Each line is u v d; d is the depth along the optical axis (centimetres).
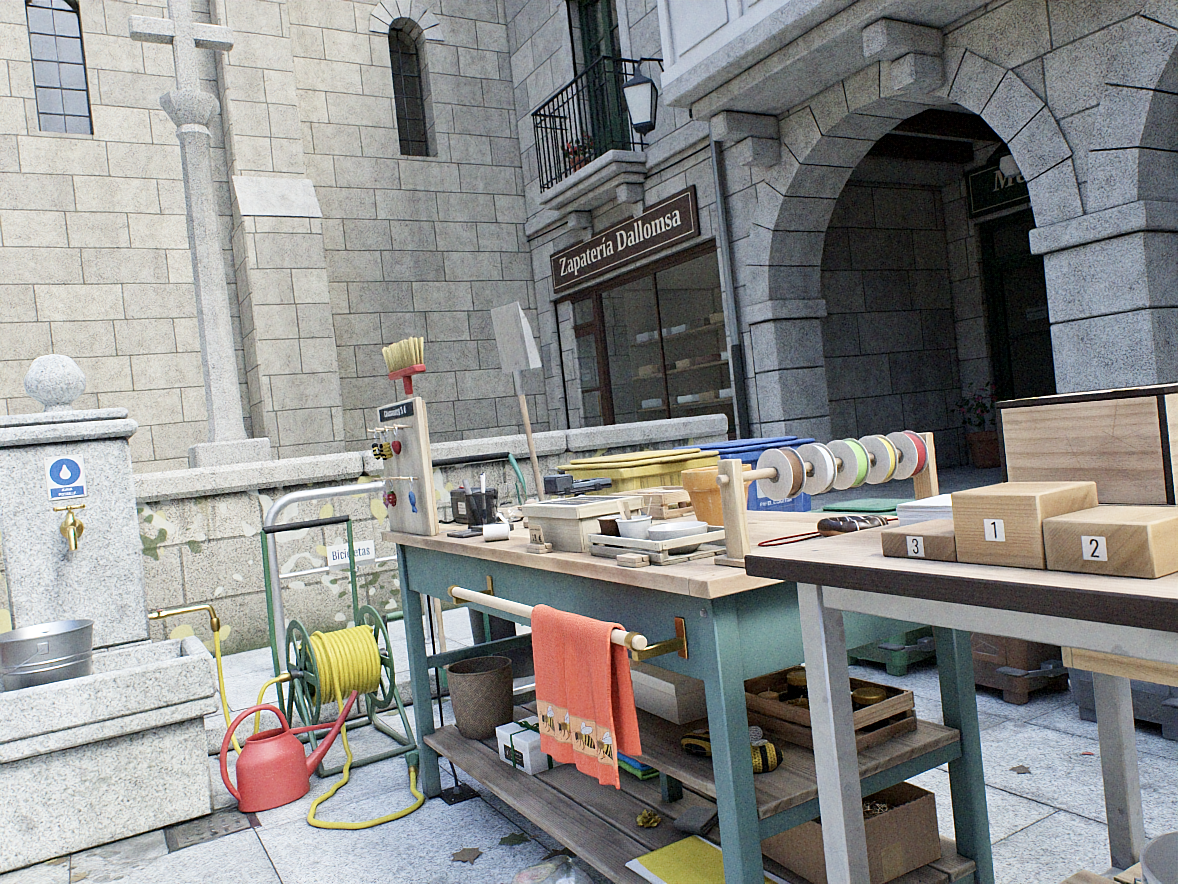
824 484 143.1
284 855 235.6
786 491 139.8
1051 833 204.3
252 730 333.5
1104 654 96.9
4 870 241.6
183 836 255.8
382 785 278.0
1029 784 230.4
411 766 282.4
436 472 509.8
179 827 262.6
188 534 444.1
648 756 162.2
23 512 277.5
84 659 261.8
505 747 232.7
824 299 825.9
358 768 295.5
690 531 149.3
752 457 377.7
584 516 170.9
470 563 217.7
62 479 282.8
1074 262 556.6
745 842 133.6
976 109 602.0
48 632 274.1
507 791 213.9
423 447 234.6
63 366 289.1
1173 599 70.4
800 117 741.5
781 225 784.9
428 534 236.2
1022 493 87.3
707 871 164.7
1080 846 197.3
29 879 237.6
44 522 280.2
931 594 90.3
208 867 233.1
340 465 478.1
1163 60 499.7
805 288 817.9
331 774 290.8
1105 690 142.4
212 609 313.6
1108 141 529.7
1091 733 259.2
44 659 252.5
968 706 159.8
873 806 169.1
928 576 90.5
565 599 175.9
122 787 256.3
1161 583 75.7
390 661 309.0
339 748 317.9
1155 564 77.3
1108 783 143.5
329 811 261.9
